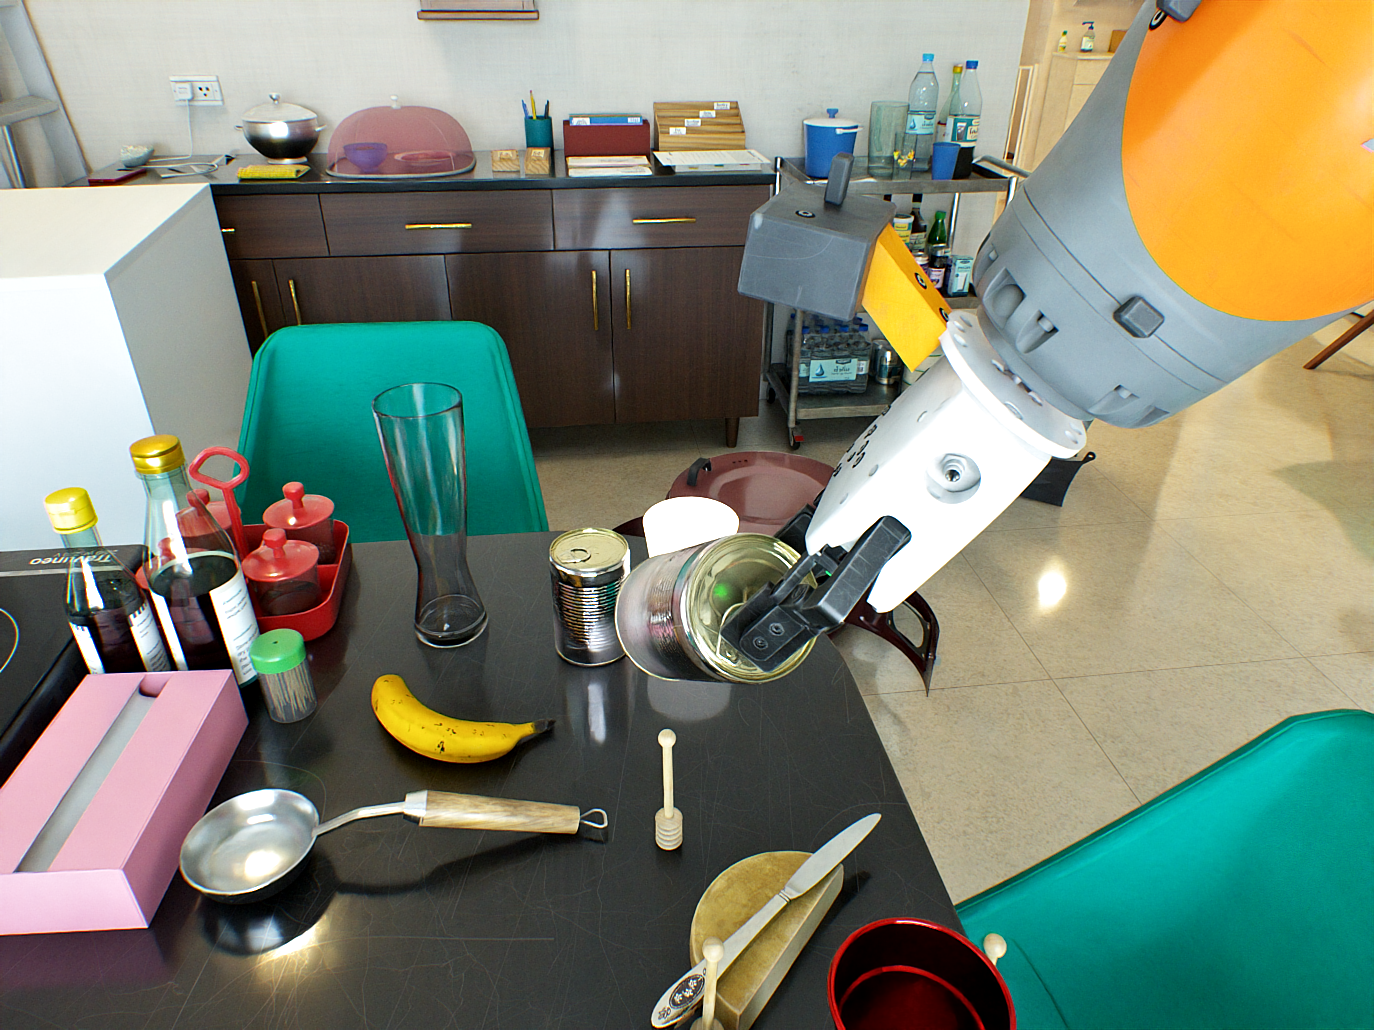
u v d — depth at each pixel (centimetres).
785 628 41.1
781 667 44.9
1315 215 25.9
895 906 65.0
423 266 248.6
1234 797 73.5
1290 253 26.8
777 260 34.5
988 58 282.1
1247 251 27.1
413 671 86.4
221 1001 58.7
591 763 76.5
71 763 68.1
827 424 311.1
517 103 271.2
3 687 75.0
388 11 255.3
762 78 276.6
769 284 35.1
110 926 62.9
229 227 236.0
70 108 257.0
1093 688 197.1
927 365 290.2
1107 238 29.2
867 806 72.8
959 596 225.9
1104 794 171.7
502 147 276.8
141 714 75.4
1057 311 30.8
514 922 63.7
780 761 76.9
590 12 261.9
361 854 68.5
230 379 213.8
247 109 262.9
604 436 302.0
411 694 79.2
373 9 254.6
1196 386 31.2
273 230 239.0
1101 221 29.2
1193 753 180.9
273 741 78.5
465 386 140.9
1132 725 187.5
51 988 59.4
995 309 33.0
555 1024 57.6
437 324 138.4
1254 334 29.2
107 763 70.7
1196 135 26.6
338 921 63.7
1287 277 27.3
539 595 97.0
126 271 159.1
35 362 154.3
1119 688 197.2
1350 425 313.2
